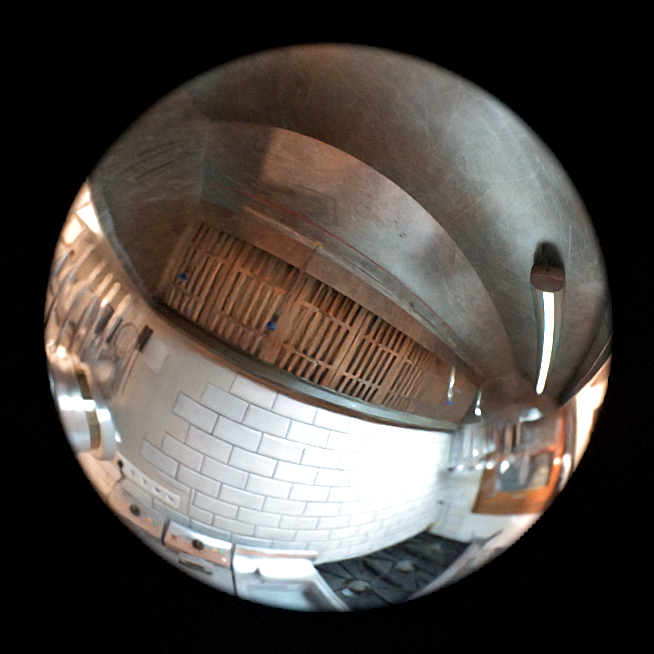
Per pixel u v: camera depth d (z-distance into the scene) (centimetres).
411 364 73.7
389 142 16.6
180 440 38.3
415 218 35.9
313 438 64.6
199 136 16.1
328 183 34.5
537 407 42.2
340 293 61.3
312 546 33.0
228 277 51.0
